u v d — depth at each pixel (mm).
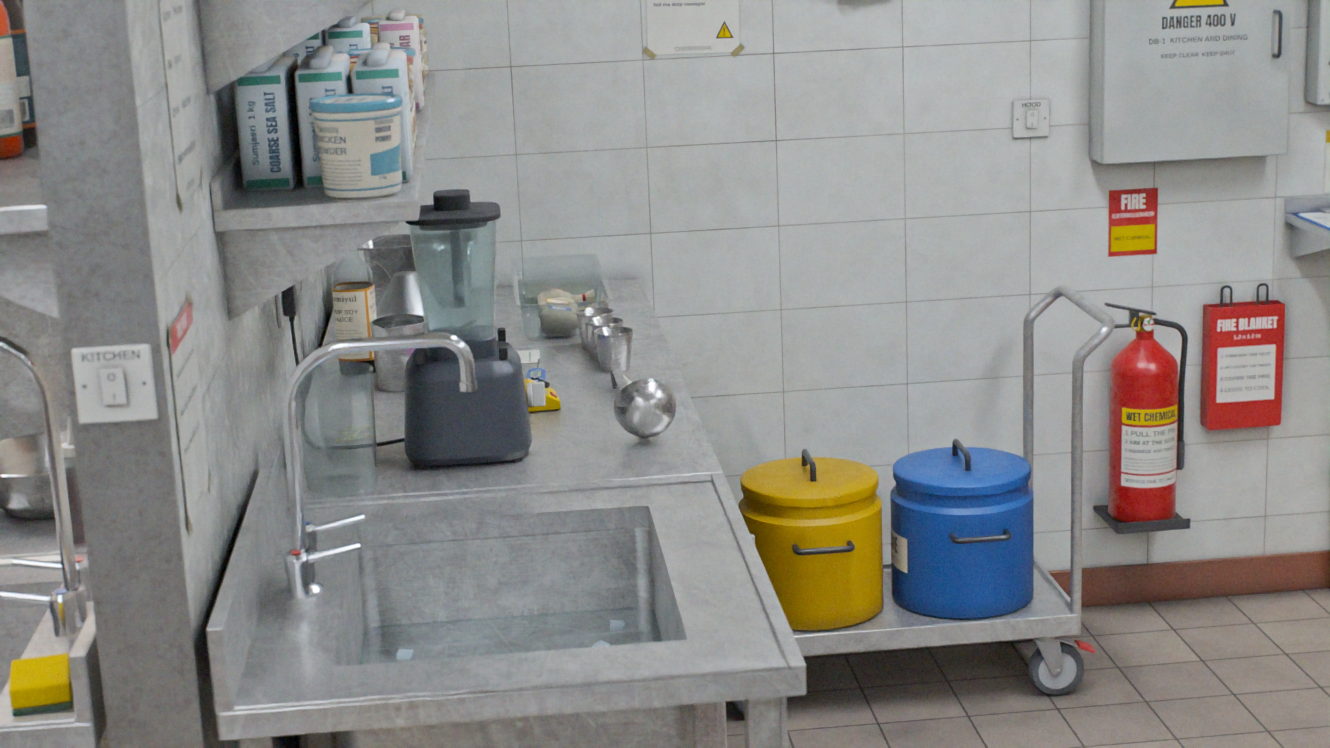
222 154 2946
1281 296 4932
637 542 3104
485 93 4625
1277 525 5077
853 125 4727
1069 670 4529
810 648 4416
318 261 2890
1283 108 4699
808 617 4456
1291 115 4825
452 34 4585
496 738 2553
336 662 2566
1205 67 4657
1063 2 4706
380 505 3145
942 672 4703
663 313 4790
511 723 2550
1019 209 4815
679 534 2952
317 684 2460
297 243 2881
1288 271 4919
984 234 4821
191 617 2387
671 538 2936
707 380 4840
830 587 4441
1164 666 4682
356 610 2954
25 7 2168
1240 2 4629
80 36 2181
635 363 3941
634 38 4628
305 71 2909
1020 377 4916
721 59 4659
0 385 3351
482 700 2416
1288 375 4983
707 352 4823
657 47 4636
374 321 3834
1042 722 4412
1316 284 4934
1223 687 4552
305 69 2912
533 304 4508
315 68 2911
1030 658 4532
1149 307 4905
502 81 4622
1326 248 4701
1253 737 4292
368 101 2801
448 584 3091
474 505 3126
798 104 4702
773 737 2487
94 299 2250
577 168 4687
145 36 2322
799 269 4797
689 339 4811
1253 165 4846
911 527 4503
